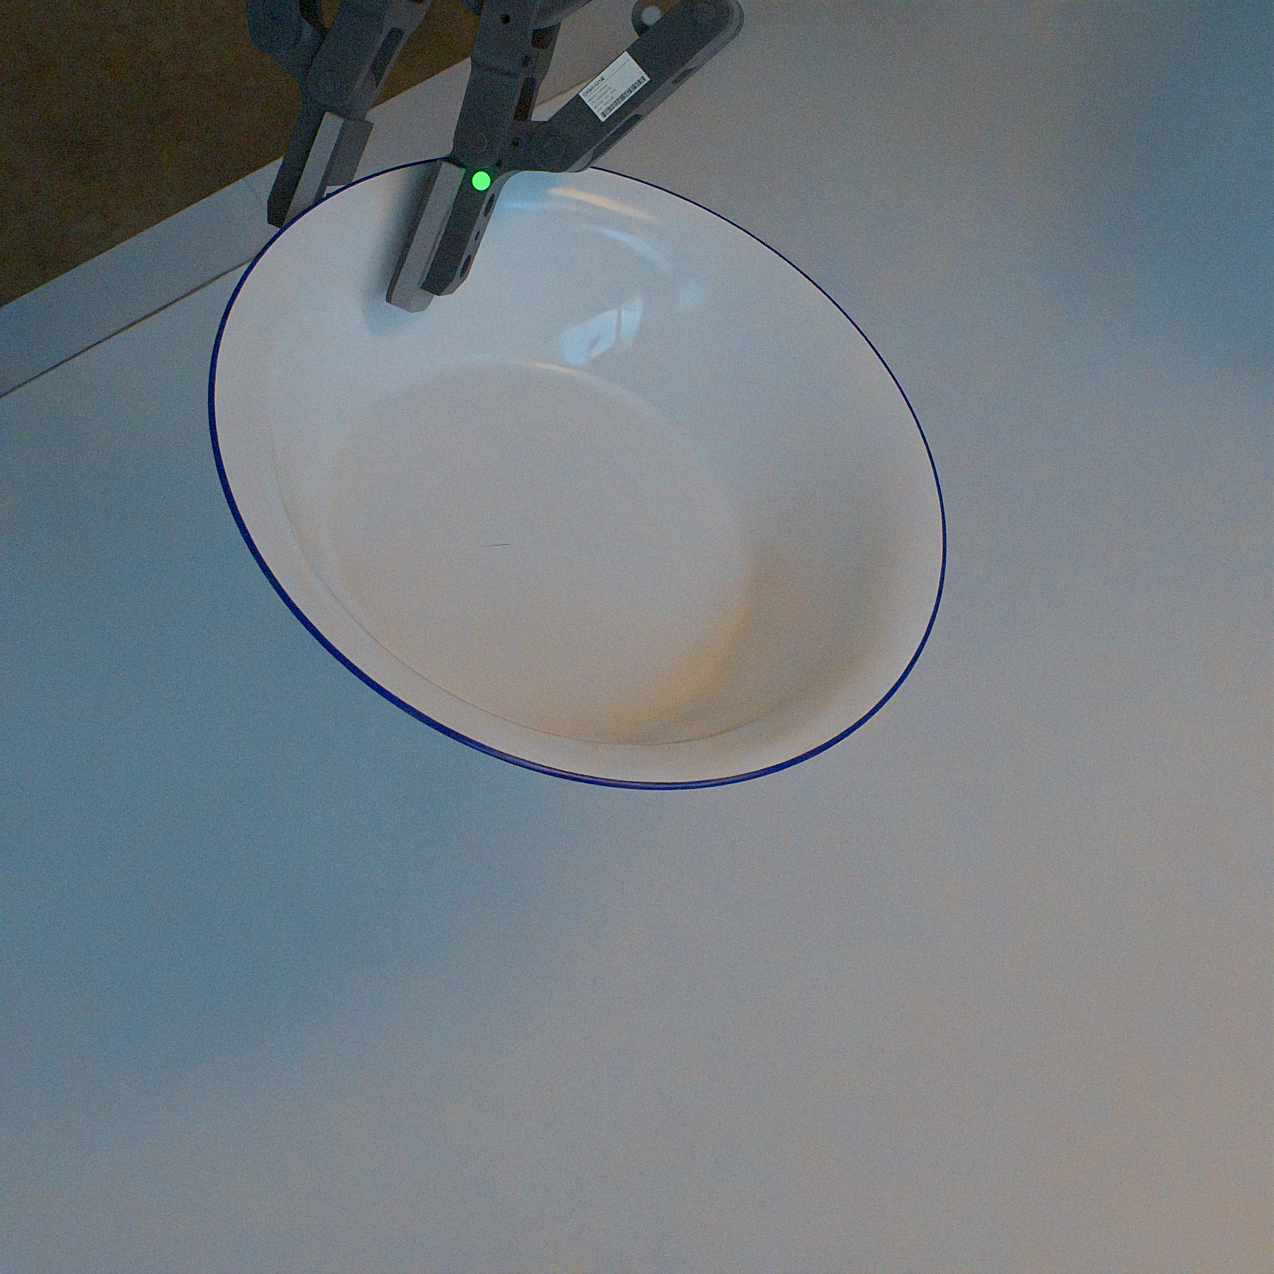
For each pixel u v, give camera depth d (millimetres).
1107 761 880
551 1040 840
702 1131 830
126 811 866
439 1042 839
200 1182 820
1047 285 949
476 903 857
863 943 855
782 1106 834
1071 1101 836
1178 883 865
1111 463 923
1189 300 948
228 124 1879
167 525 905
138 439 918
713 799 872
